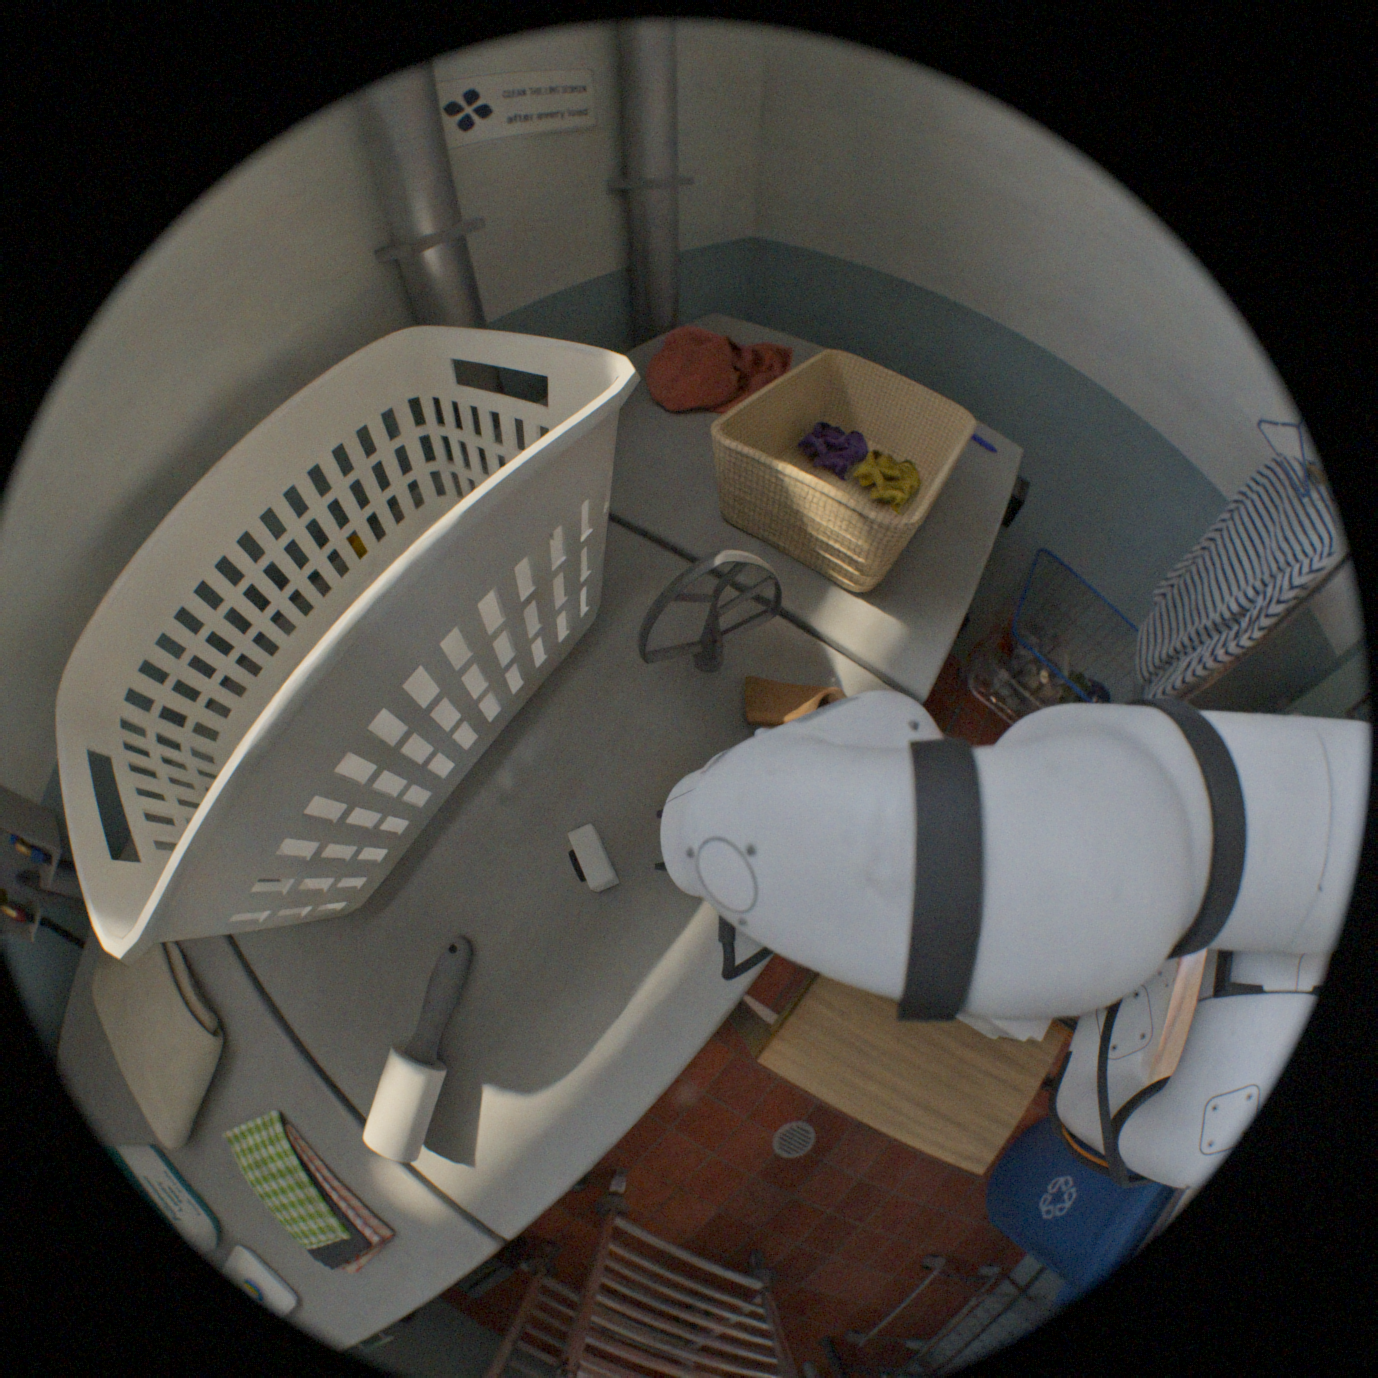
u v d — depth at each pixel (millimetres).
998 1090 394
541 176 446
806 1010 456
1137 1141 89
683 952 391
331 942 386
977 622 1531
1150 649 810
